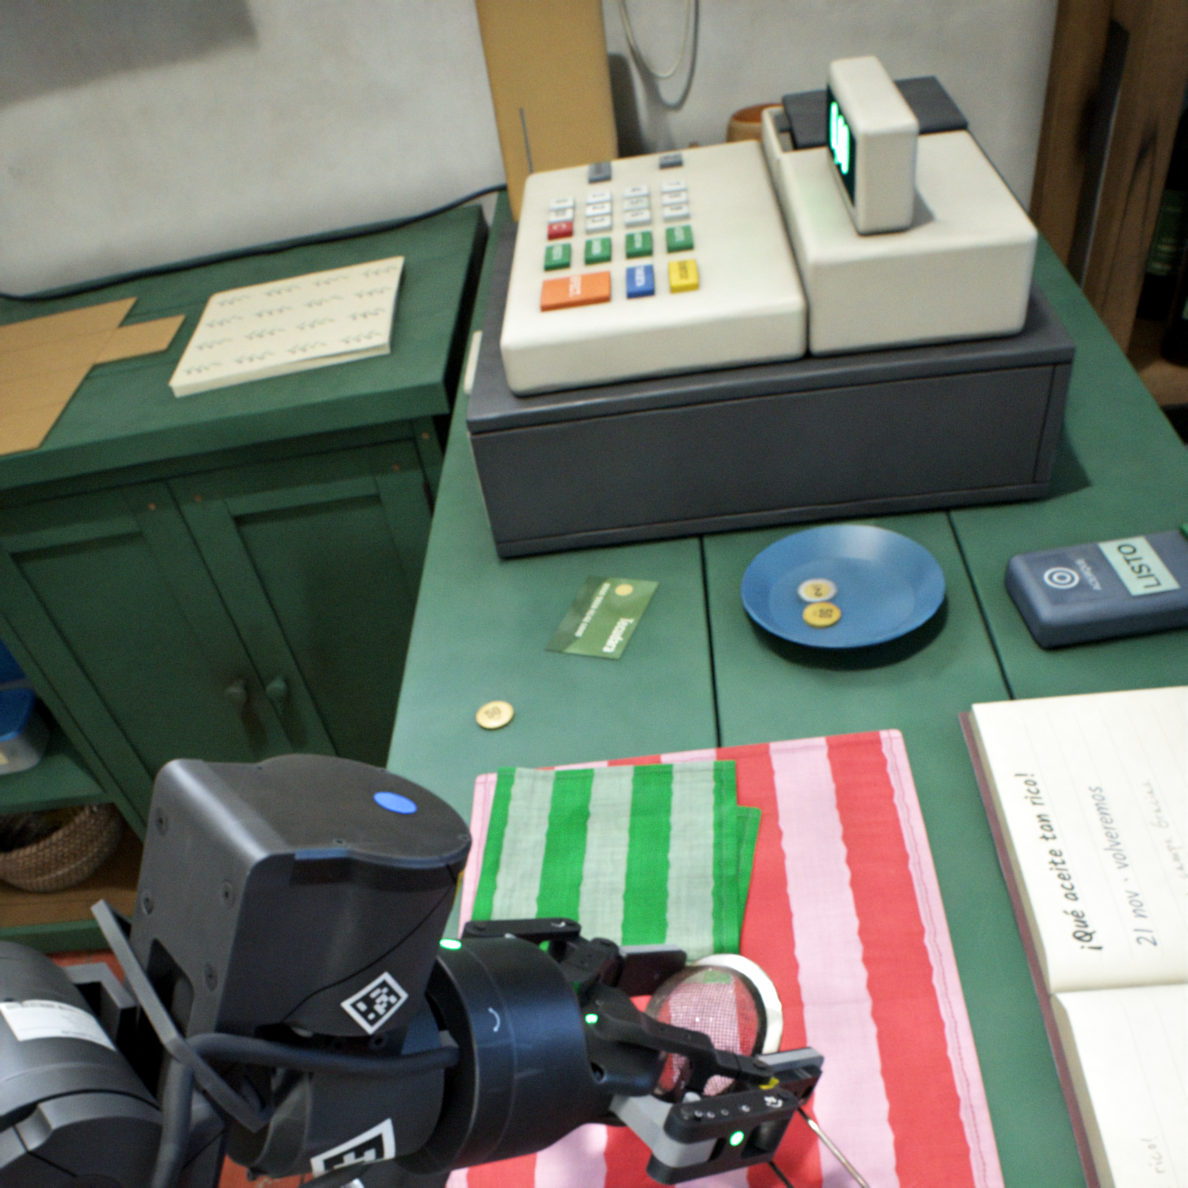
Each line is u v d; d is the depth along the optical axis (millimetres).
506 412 677
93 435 1056
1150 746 558
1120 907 501
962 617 662
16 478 1083
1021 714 585
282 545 1189
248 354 1082
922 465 700
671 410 673
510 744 653
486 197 1291
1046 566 639
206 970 238
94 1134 216
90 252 1338
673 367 664
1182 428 1295
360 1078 284
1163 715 569
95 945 1826
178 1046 226
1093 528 697
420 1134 307
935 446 689
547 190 803
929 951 520
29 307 1330
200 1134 239
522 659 699
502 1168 485
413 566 1204
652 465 705
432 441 1080
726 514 734
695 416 676
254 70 1174
